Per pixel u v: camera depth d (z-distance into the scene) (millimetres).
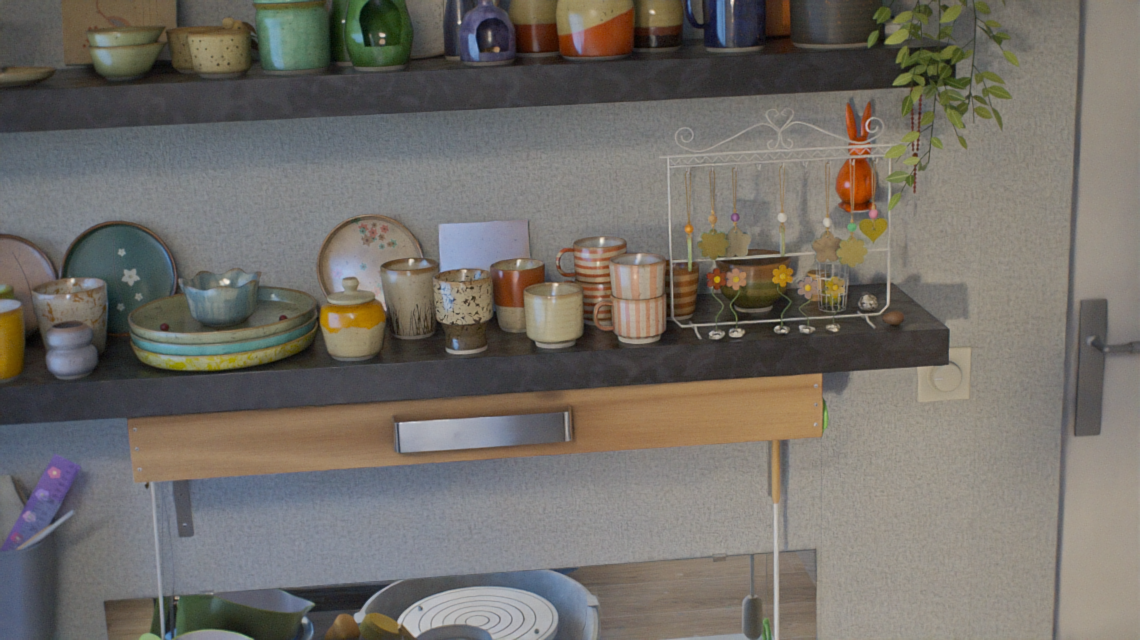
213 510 2274
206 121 1876
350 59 1920
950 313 2297
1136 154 2434
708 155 2003
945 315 2297
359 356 1983
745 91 1925
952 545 2393
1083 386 2517
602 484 2317
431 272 2060
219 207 2164
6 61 2089
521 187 2194
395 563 2320
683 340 2021
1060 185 2262
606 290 2088
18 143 2118
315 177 2165
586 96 1909
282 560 2303
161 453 1992
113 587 2291
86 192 2143
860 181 2173
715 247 2018
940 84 1877
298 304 2131
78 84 1886
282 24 1881
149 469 1996
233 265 2186
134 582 2292
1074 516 2582
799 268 2259
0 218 2141
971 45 2199
